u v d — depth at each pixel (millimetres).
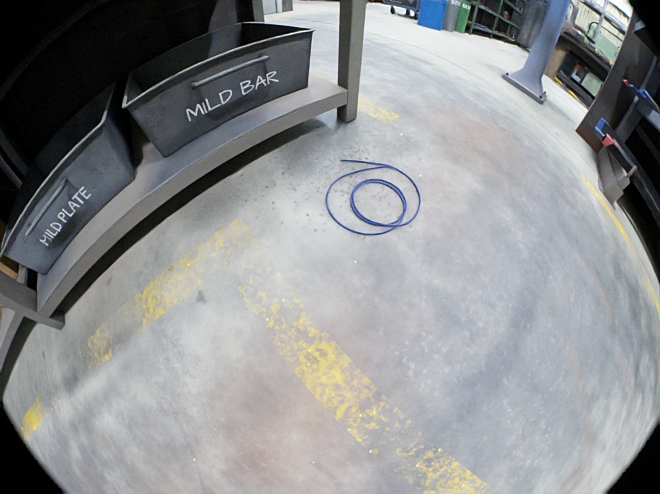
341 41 380
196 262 367
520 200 456
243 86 370
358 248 387
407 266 372
